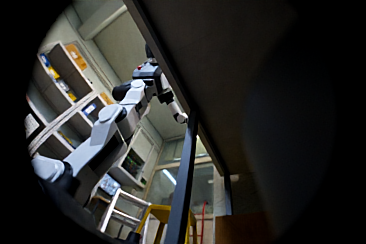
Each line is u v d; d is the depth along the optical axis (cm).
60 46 172.3
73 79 202.0
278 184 7.3
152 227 227.2
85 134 205.0
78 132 205.4
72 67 189.9
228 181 99.6
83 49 248.2
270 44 54.1
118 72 317.8
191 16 53.1
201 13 52.0
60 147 159.3
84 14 249.5
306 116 6.0
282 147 7.3
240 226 33.4
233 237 32.1
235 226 34.0
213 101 73.8
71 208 17.2
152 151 358.1
